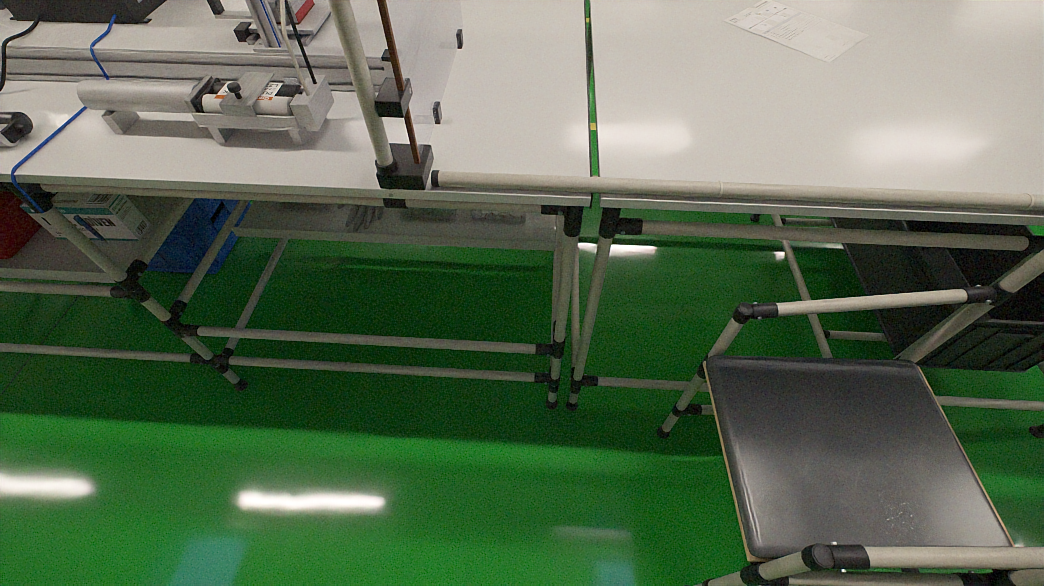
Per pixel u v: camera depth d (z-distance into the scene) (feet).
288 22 3.320
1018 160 2.947
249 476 4.833
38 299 6.193
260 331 4.394
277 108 2.864
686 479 4.807
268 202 5.381
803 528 2.828
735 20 4.111
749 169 2.899
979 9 4.245
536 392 5.387
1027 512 4.615
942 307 4.453
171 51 3.287
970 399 4.599
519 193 2.770
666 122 3.200
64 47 3.314
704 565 4.347
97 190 2.975
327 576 4.300
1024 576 2.746
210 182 2.839
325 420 5.191
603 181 2.697
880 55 3.746
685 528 4.534
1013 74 3.568
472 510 4.634
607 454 4.961
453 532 4.517
